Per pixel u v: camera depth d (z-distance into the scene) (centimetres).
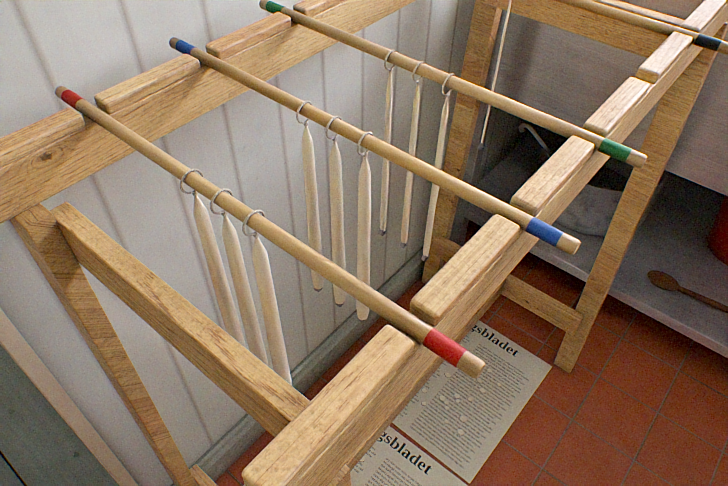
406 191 67.2
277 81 78.2
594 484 120.4
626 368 140.3
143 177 68.0
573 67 106.5
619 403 133.7
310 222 60.0
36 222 47.6
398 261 146.0
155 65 61.8
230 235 44.2
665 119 88.4
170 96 54.4
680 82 83.8
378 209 122.3
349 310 136.4
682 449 126.0
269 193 89.1
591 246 141.8
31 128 46.6
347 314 136.6
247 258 92.9
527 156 167.0
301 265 107.9
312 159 54.1
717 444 127.0
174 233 76.7
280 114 82.0
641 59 97.6
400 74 102.6
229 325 56.8
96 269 49.7
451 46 112.6
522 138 178.3
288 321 114.7
